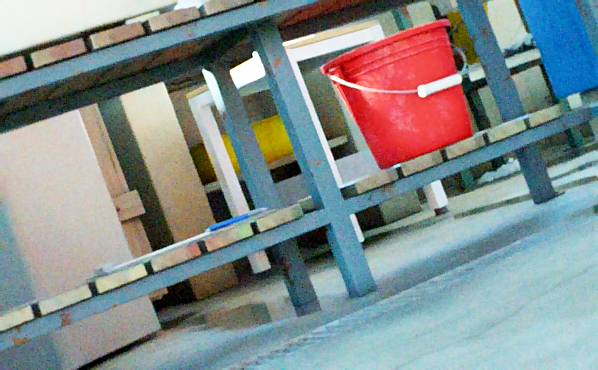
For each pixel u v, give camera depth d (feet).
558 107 7.715
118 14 6.283
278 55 7.034
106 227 9.377
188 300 12.239
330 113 13.212
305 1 6.718
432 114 7.481
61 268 8.845
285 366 5.349
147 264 6.580
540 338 3.846
